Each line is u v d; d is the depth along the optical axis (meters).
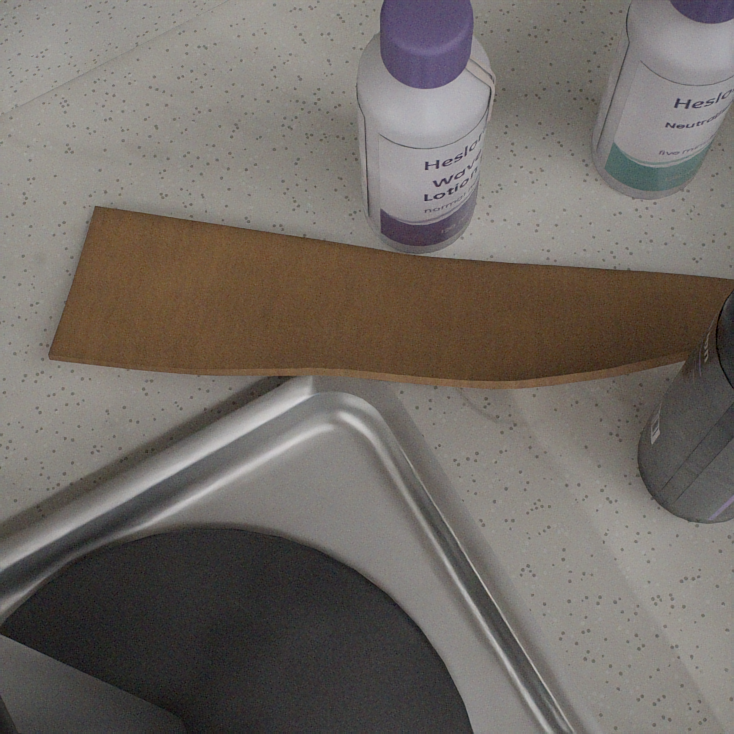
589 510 0.471
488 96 0.419
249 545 0.453
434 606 0.457
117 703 0.323
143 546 0.453
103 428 0.483
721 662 0.454
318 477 0.472
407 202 0.459
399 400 0.457
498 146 0.515
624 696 0.451
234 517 0.468
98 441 0.482
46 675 0.257
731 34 0.413
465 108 0.411
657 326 0.465
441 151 0.423
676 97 0.434
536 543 0.467
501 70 0.525
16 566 0.446
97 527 0.457
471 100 0.412
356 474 0.472
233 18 0.534
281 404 0.458
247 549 0.452
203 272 0.493
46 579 0.462
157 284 0.491
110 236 0.501
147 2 0.509
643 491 0.472
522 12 0.533
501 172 0.511
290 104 0.522
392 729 0.432
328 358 0.459
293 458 0.474
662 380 0.485
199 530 0.455
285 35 0.532
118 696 0.329
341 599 0.446
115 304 0.487
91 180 0.514
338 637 0.442
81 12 0.493
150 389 0.487
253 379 0.488
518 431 0.480
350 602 0.446
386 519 0.467
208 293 0.487
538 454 0.477
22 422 0.484
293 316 0.478
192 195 0.511
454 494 0.447
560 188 0.509
